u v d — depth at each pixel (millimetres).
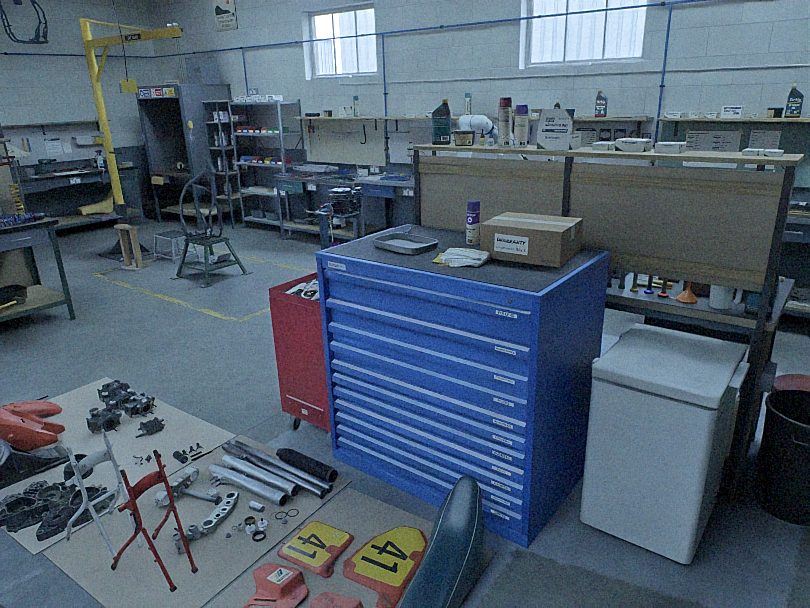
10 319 5290
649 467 2290
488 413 2412
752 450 3094
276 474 2972
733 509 2673
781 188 2239
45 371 4251
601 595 2245
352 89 7190
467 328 2377
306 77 7602
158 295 5807
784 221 2263
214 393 3861
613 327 4710
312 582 2341
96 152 8507
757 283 2394
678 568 2359
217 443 3297
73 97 8608
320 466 2948
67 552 2536
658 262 2598
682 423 2158
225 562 2455
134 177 8871
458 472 2644
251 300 5586
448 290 2342
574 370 2532
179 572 2411
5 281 5348
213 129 8436
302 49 7494
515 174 2894
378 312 2631
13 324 5169
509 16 5746
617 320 4847
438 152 6658
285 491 2828
